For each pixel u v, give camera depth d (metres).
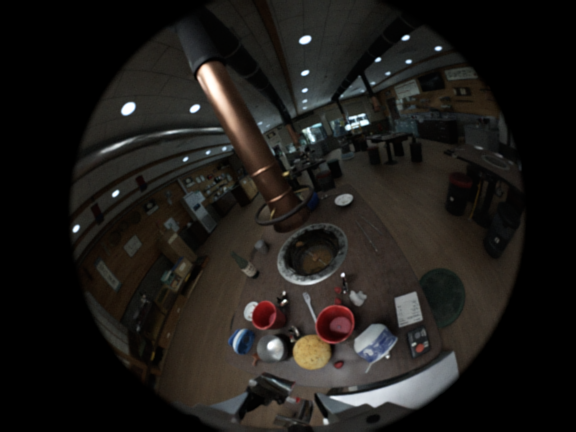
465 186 0.522
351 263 0.469
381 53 0.628
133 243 1.548
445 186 1.100
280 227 0.477
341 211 0.776
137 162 0.952
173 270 1.689
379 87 3.409
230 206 5.976
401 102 3.090
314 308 0.382
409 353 0.112
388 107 4.401
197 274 2.219
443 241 0.716
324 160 2.151
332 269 0.486
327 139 6.503
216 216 5.320
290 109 4.147
